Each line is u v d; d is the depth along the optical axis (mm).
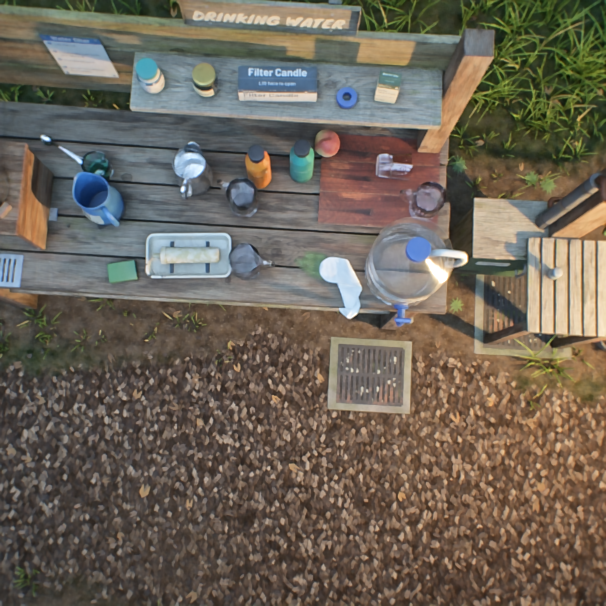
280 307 2724
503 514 2905
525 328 2479
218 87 1876
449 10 3229
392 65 1902
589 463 2939
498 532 2894
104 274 2224
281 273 2231
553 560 2880
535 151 3136
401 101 1885
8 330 2994
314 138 2299
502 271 2820
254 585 2853
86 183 2133
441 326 3015
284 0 3228
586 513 2909
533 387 2981
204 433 2938
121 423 2941
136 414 2947
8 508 2885
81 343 2989
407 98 1886
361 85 1890
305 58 1879
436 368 2988
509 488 2921
